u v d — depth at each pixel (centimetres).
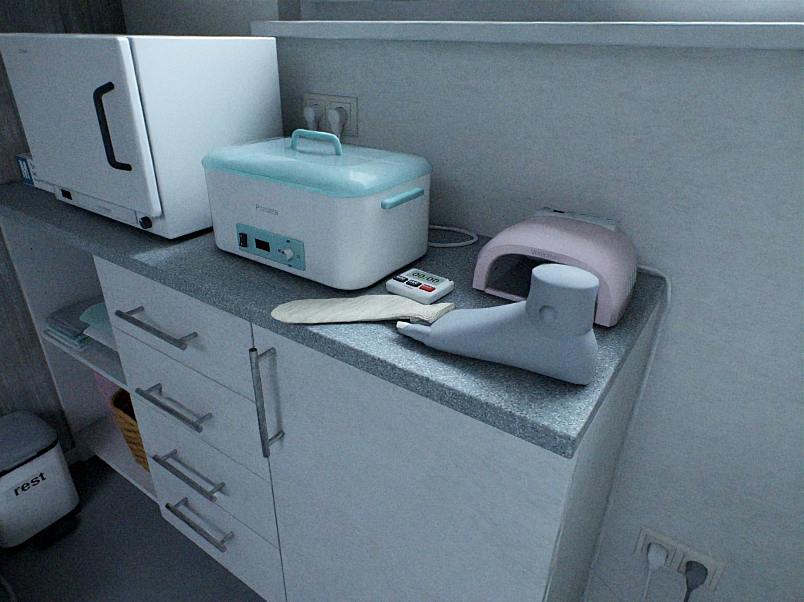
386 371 63.1
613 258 70.1
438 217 108.4
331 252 75.7
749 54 70.4
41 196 120.9
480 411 56.8
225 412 94.6
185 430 107.5
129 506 150.6
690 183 80.0
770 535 92.7
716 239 80.7
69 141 97.0
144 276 89.3
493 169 97.6
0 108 126.0
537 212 82.2
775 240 76.4
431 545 73.8
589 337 56.9
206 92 91.9
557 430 52.0
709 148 76.9
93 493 154.6
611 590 118.3
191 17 128.5
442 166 103.5
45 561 134.6
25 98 100.8
